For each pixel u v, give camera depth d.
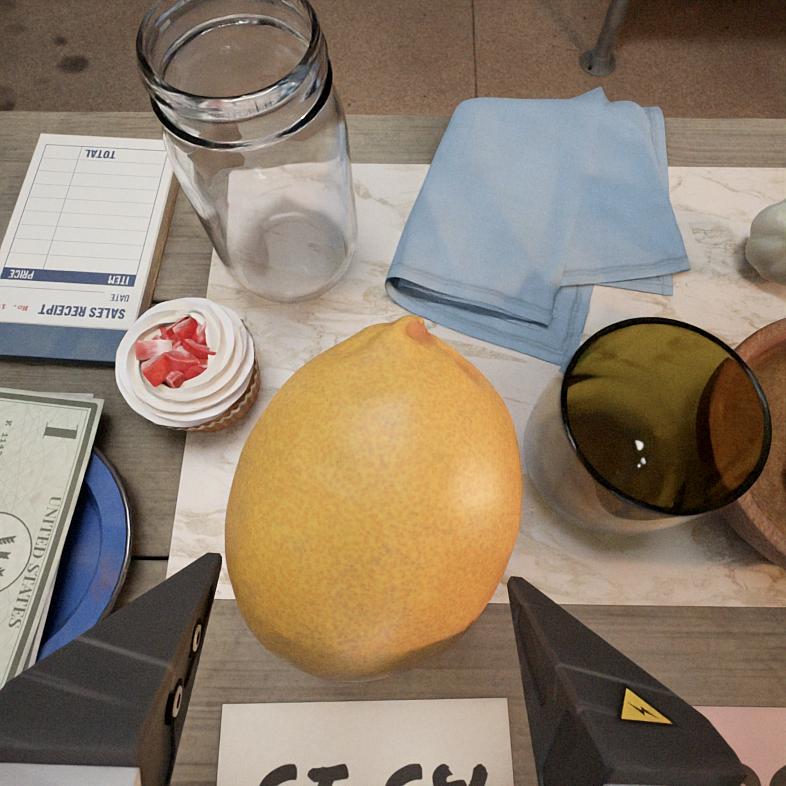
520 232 0.317
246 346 0.266
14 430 0.273
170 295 0.318
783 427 0.279
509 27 1.496
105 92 1.421
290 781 0.238
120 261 0.314
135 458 0.286
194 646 0.118
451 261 0.310
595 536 0.272
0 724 0.087
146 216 0.324
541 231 0.320
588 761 0.102
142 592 0.264
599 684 0.115
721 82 1.430
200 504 0.277
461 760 0.241
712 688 0.251
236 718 0.246
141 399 0.254
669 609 0.262
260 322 0.311
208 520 0.275
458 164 0.329
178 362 0.248
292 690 0.250
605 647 0.128
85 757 0.086
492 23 1.501
